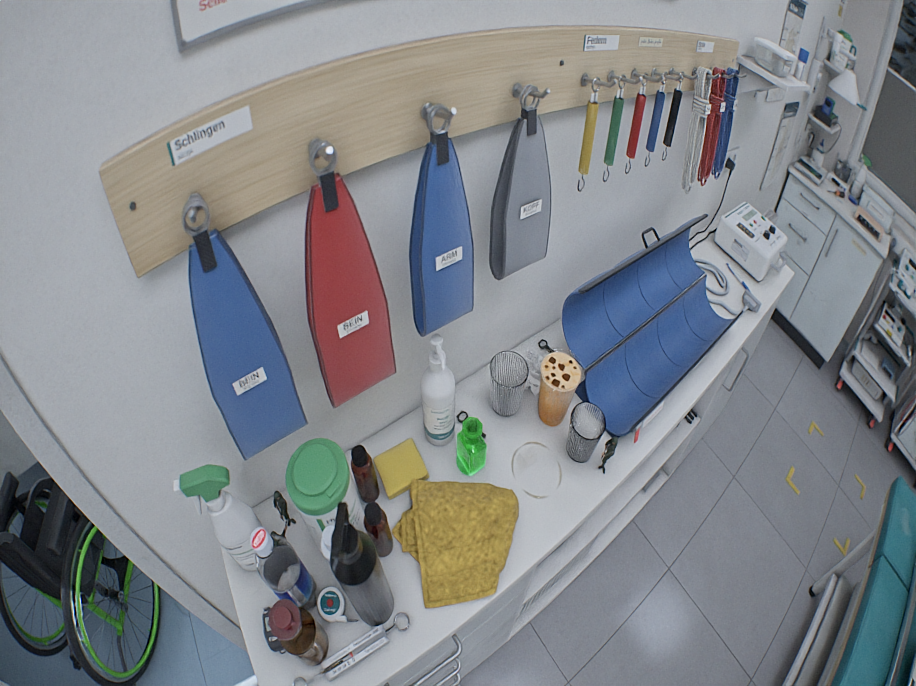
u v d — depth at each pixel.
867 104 1.820
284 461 0.796
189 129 0.387
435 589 0.725
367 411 0.879
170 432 0.584
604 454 0.846
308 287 0.584
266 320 0.531
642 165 1.036
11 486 0.868
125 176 0.357
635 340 1.035
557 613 1.489
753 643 1.343
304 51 0.447
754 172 1.664
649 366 1.056
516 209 0.717
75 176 0.321
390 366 0.716
